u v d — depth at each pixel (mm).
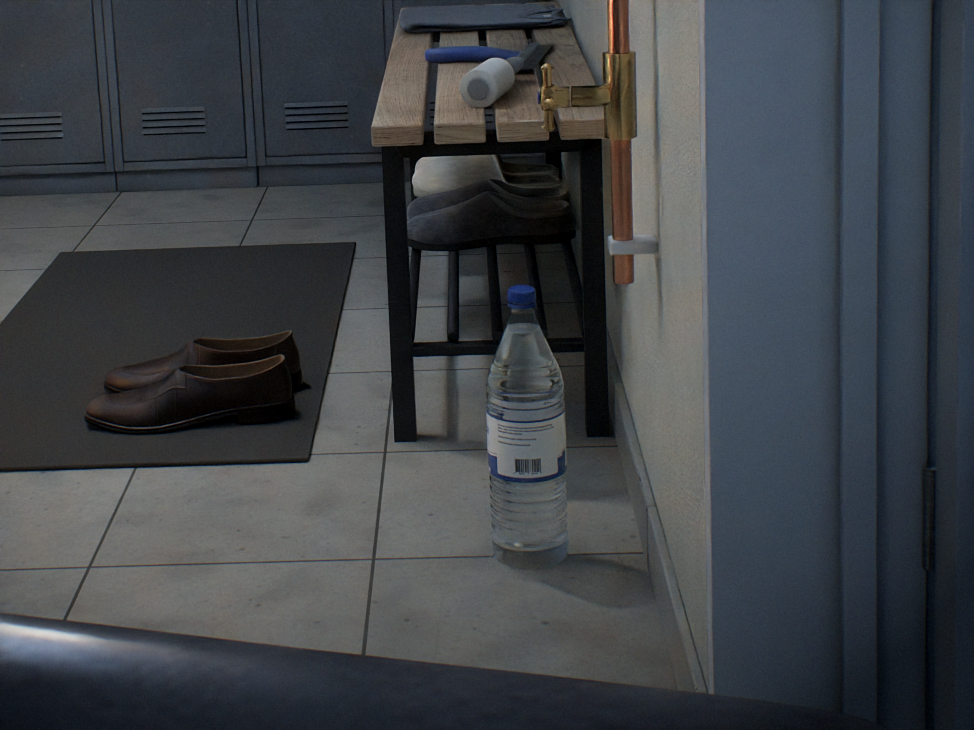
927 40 1424
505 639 1847
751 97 1439
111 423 2473
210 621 1917
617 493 2206
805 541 1511
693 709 292
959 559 1463
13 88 3949
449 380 2645
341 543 2096
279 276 3222
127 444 2426
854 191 1438
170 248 3456
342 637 1867
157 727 302
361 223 3612
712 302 1473
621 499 2187
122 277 3264
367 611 1923
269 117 3941
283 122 3942
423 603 1935
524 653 1817
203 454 2377
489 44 2906
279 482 2287
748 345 1479
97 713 306
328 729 296
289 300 3069
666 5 1689
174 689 308
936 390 1474
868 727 288
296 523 2159
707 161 1450
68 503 2253
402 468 2315
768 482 1502
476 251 3359
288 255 3364
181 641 323
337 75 3917
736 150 1447
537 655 1811
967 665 1482
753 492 1504
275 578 2012
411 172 3399
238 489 2271
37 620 334
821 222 1456
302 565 2042
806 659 1531
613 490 2215
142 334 2915
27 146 3974
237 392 2472
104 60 3929
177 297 3118
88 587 2013
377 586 1981
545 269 3216
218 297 3107
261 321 2955
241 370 2530
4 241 3600
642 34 1930
